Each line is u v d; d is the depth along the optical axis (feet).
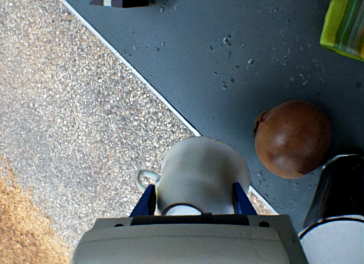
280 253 0.305
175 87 1.349
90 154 5.810
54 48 5.404
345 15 0.941
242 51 1.189
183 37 1.266
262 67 1.177
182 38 1.269
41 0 5.208
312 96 1.134
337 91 1.092
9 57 5.937
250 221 0.690
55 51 5.415
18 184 7.063
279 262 0.300
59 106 5.766
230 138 1.319
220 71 1.248
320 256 0.861
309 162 0.987
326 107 1.125
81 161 5.963
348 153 1.139
